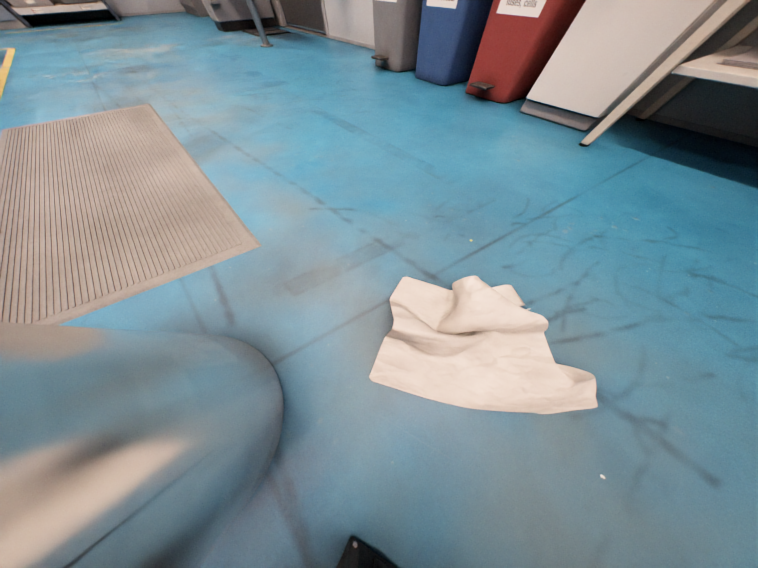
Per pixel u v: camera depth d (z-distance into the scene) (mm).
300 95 948
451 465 253
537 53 718
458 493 240
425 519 229
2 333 119
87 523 89
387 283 396
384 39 1046
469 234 463
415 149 671
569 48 618
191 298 382
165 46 1526
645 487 241
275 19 1954
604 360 317
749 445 261
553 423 275
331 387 301
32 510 78
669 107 725
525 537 221
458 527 226
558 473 248
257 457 213
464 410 284
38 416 94
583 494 238
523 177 580
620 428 271
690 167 599
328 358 322
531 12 642
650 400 288
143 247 448
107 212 511
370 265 419
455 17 784
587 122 700
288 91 978
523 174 588
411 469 252
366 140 707
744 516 228
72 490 89
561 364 314
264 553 217
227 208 515
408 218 494
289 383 304
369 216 499
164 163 634
